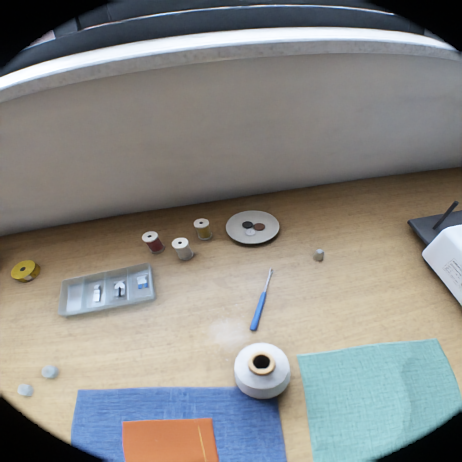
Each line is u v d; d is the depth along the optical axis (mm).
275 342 355
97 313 400
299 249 468
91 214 548
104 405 302
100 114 375
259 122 439
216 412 294
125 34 396
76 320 392
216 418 289
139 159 458
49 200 493
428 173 609
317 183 594
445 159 596
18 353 352
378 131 495
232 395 308
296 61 360
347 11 410
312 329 364
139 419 290
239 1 387
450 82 416
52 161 424
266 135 464
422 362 317
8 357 347
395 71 391
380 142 520
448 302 374
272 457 253
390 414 276
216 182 537
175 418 291
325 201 555
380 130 494
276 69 366
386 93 425
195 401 304
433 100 448
